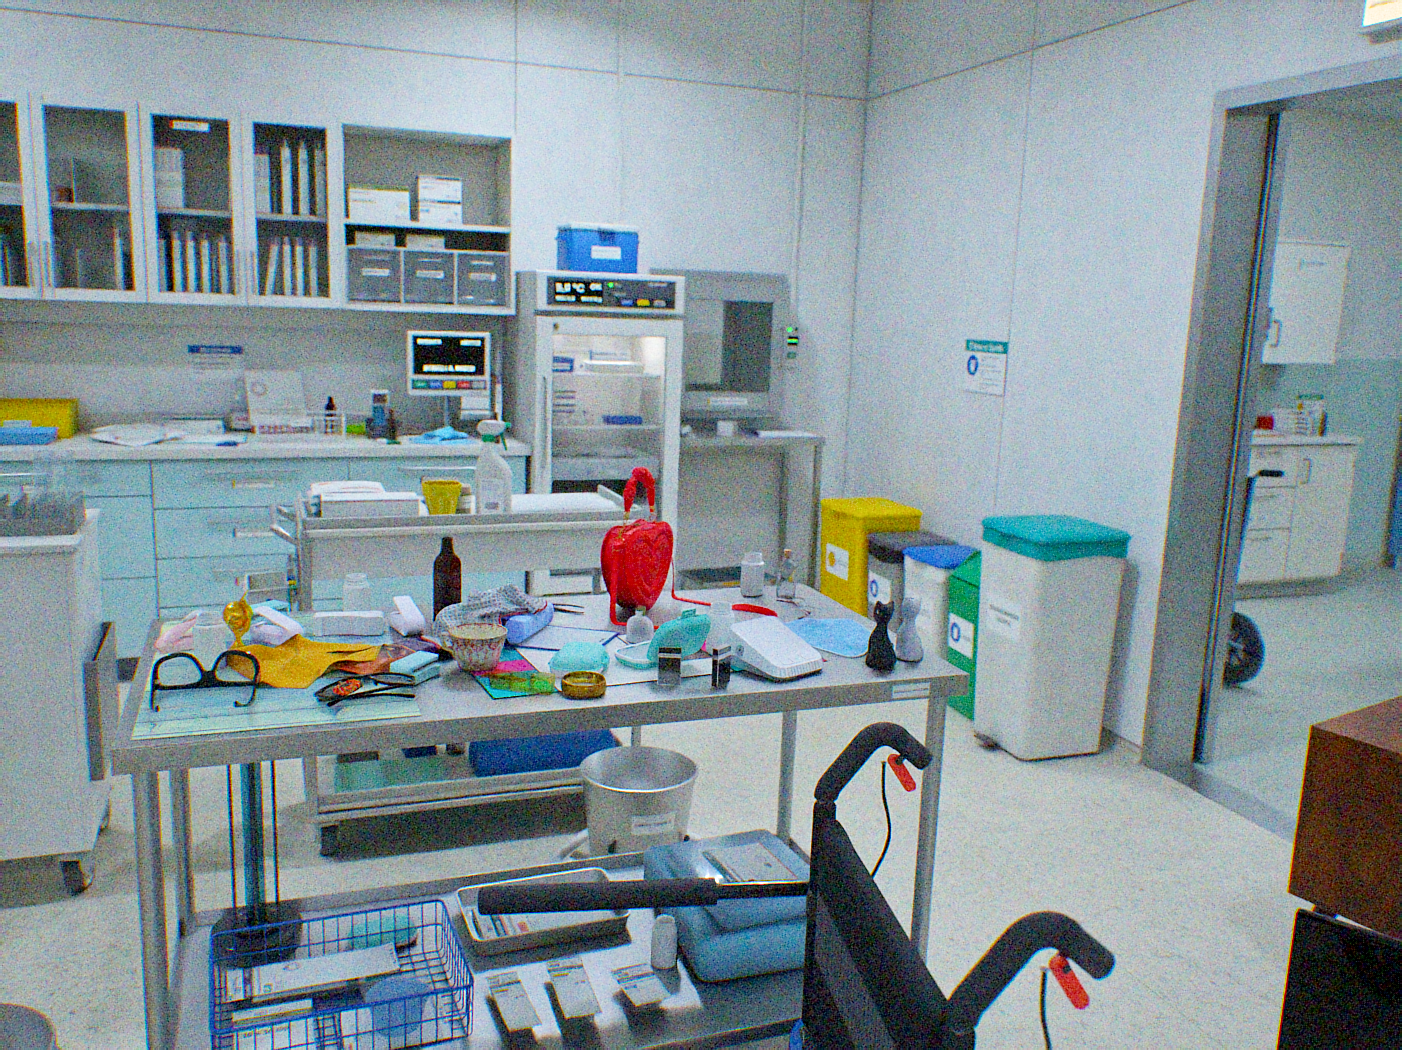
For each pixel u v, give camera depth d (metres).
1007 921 2.954
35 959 2.634
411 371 4.866
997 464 4.777
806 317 5.802
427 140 4.990
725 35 5.399
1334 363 7.054
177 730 1.596
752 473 5.858
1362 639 5.745
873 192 5.662
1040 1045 2.457
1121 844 3.410
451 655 1.976
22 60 4.477
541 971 2.127
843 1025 1.314
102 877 3.007
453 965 2.135
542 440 4.766
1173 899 3.097
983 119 4.793
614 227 4.819
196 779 3.624
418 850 3.215
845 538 5.216
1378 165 6.887
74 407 4.639
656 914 2.339
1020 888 3.126
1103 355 4.157
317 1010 1.987
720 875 2.226
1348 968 1.784
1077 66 4.238
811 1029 1.457
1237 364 3.789
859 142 5.727
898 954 1.149
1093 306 4.198
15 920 2.791
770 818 3.497
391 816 3.417
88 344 4.733
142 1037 2.376
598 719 1.762
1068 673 3.977
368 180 4.944
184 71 4.671
